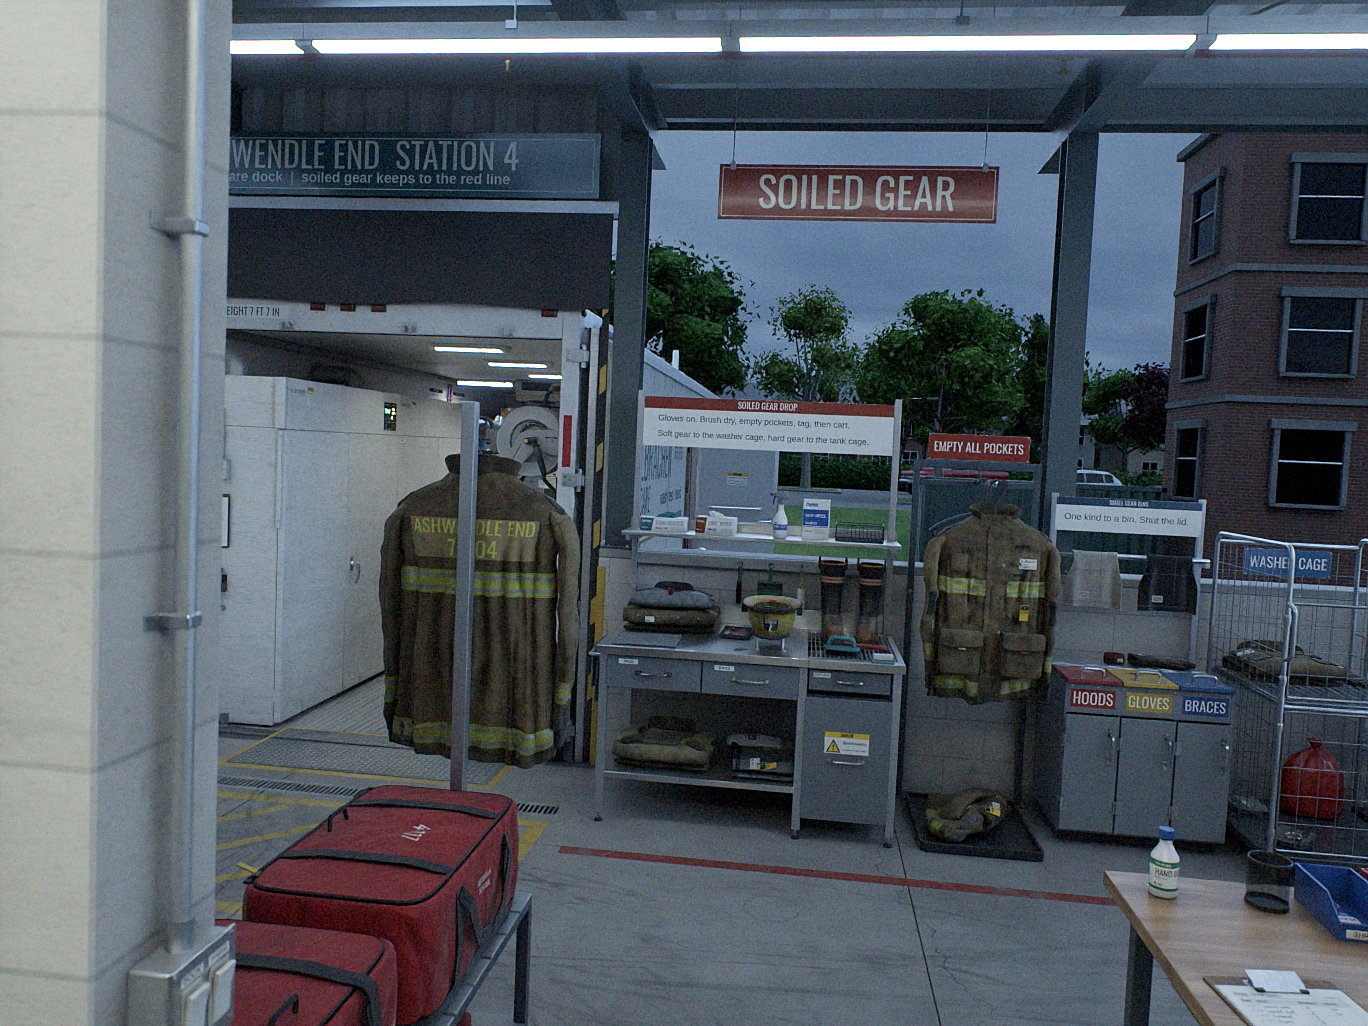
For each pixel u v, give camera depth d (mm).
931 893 3980
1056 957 3505
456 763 2834
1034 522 4971
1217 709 4462
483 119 5474
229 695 5819
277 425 5676
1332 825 4572
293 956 1832
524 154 5287
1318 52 3632
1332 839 4394
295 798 4704
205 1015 1033
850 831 4603
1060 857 4407
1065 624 5050
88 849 928
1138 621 5005
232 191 5500
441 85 5410
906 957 3458
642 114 5387
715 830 4541
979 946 3560
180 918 1021
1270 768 4892
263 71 5538
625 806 4795
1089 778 4527
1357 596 4794
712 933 3568
